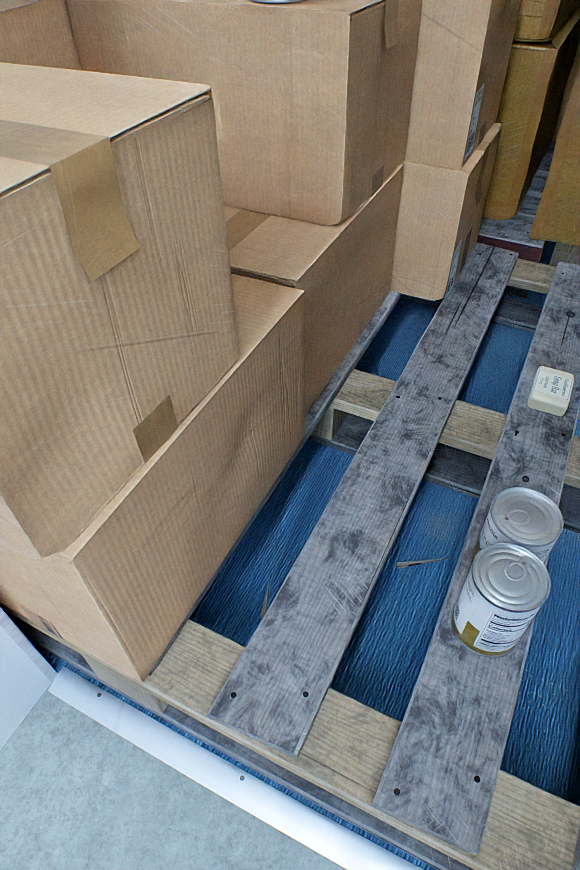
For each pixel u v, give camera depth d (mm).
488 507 735
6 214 280
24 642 648
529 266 1190
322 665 596
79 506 413
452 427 862
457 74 807
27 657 661
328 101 649
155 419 463
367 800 524
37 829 609
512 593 534
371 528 715
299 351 700
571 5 1170
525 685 705
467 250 1137
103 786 639
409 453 803
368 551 692
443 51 795
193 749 660
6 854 592
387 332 1226
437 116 857
